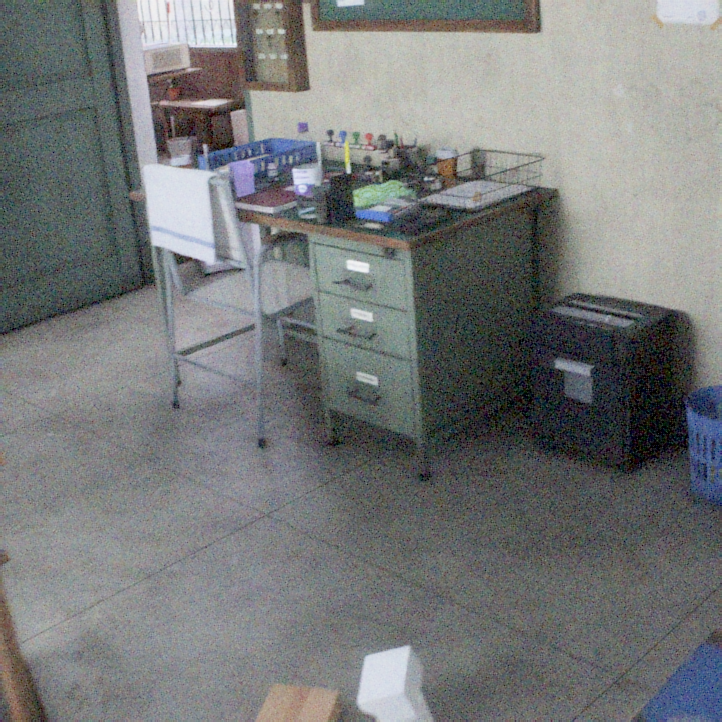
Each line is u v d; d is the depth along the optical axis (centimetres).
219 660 255.3
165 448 366.0
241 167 357.8
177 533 312.6
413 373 318.9
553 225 349.8
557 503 311.7
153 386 418.2
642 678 236.7
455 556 290.1
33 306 498.3
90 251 514.0
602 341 311.2
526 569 281.4
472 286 330.6
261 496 329.7
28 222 488.0
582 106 327.6
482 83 351.6
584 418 325.1
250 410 390.0
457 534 300.5
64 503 334.5
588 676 239.1
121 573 294.4
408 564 288.3
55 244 500.1
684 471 322.7
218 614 273.2
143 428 382.5
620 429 316.7
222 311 495.5
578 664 243.4
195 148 811.8
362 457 348.8
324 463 346.9
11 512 331.4
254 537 307.4
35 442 378.3
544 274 358.8
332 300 334.2
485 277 334.3
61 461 362.6
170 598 281.4
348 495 326.1
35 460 364.7
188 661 255.7
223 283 390.5
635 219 327.2
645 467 327.1
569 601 266.5
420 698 224.5
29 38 468.4
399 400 327.0
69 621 274.5
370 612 269.2
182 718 236.4
